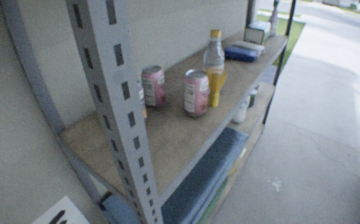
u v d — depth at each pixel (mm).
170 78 748
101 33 151
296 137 1790
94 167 408
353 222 1053
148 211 333
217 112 566
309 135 1804
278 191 1336
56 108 473
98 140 476
